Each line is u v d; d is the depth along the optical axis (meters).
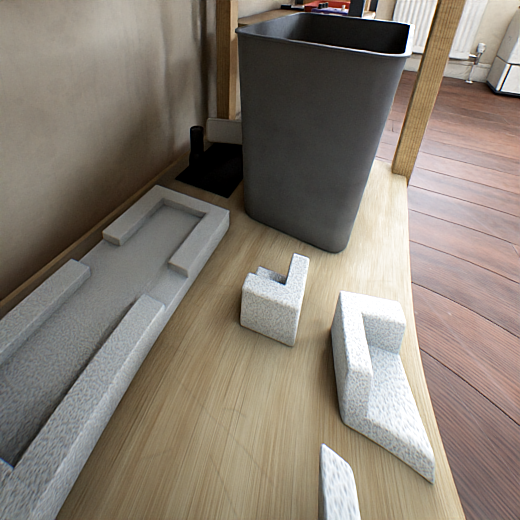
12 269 0.485
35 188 0.479
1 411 0.340
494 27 2.025
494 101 1.805
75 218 0.559
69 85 0.494
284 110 0.444
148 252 0.469
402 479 0.332
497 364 0.597
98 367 0.335
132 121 0.641
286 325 0.373
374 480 0.328
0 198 0.441
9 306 0.429
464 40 2.035
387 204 0.637
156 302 0.386
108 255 0.460
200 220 0.513
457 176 1.082
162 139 0.748
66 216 0.541
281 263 0.493
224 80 0.843
